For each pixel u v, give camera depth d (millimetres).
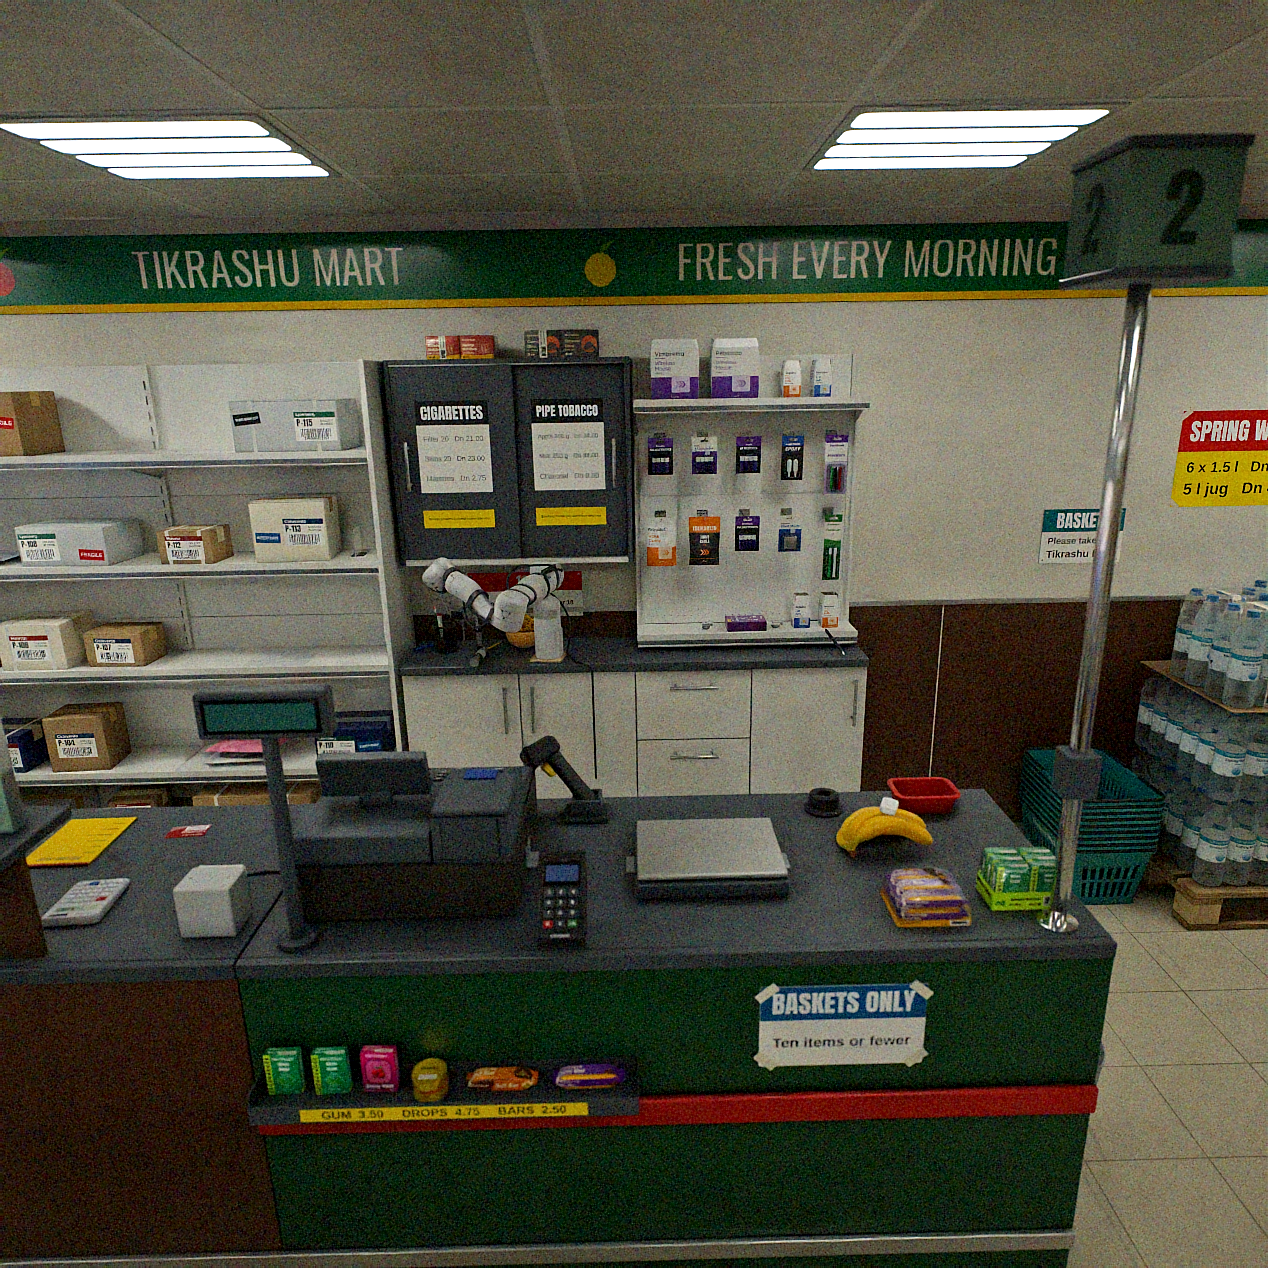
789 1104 1634
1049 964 1580
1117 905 3171
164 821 2062
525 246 2956
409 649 3243
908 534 3258
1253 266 3013
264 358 3049
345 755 1715
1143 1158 2149
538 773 3149
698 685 3067
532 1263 1735
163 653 3185
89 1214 1700
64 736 3121
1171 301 3047
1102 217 1273
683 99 1778
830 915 1660
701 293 3007
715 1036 1611
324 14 1342
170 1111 1636
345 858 1638
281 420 2825
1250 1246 1929
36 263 2945
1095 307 3048
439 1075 1564
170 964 1550
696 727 3110
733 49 1512
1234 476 3216
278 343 3036
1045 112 1877
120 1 1284
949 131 2011
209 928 1617
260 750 3171
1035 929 1608
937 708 3447
